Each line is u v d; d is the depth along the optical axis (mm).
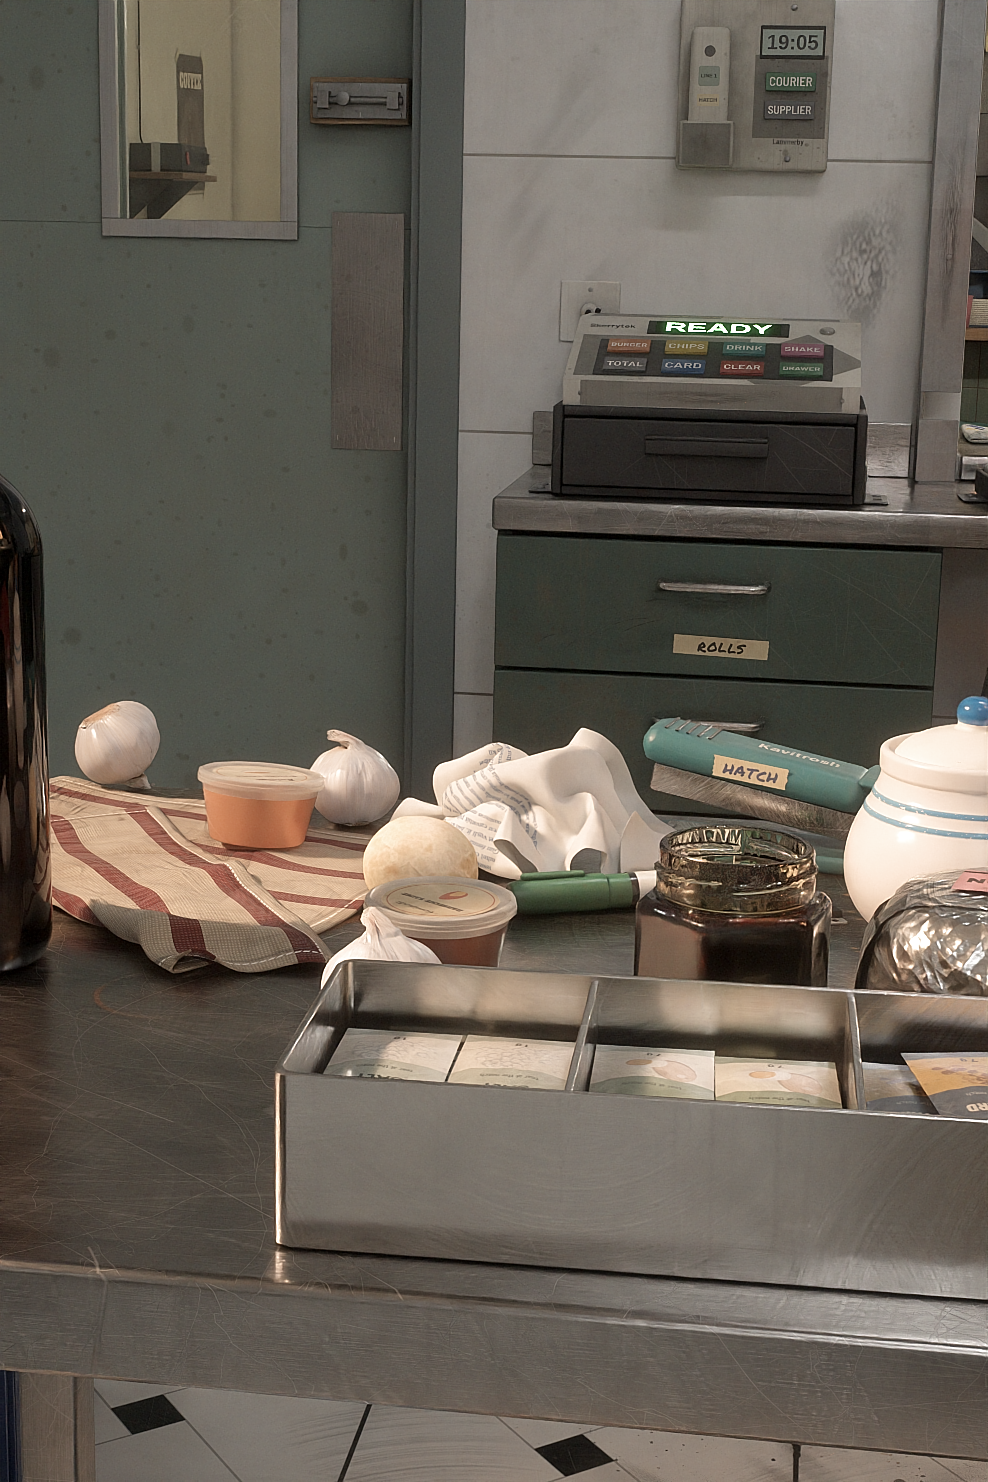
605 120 2825
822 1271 689
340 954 886
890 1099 739
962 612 2895
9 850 947
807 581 2535
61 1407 1317
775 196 2816
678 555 2550
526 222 2867
